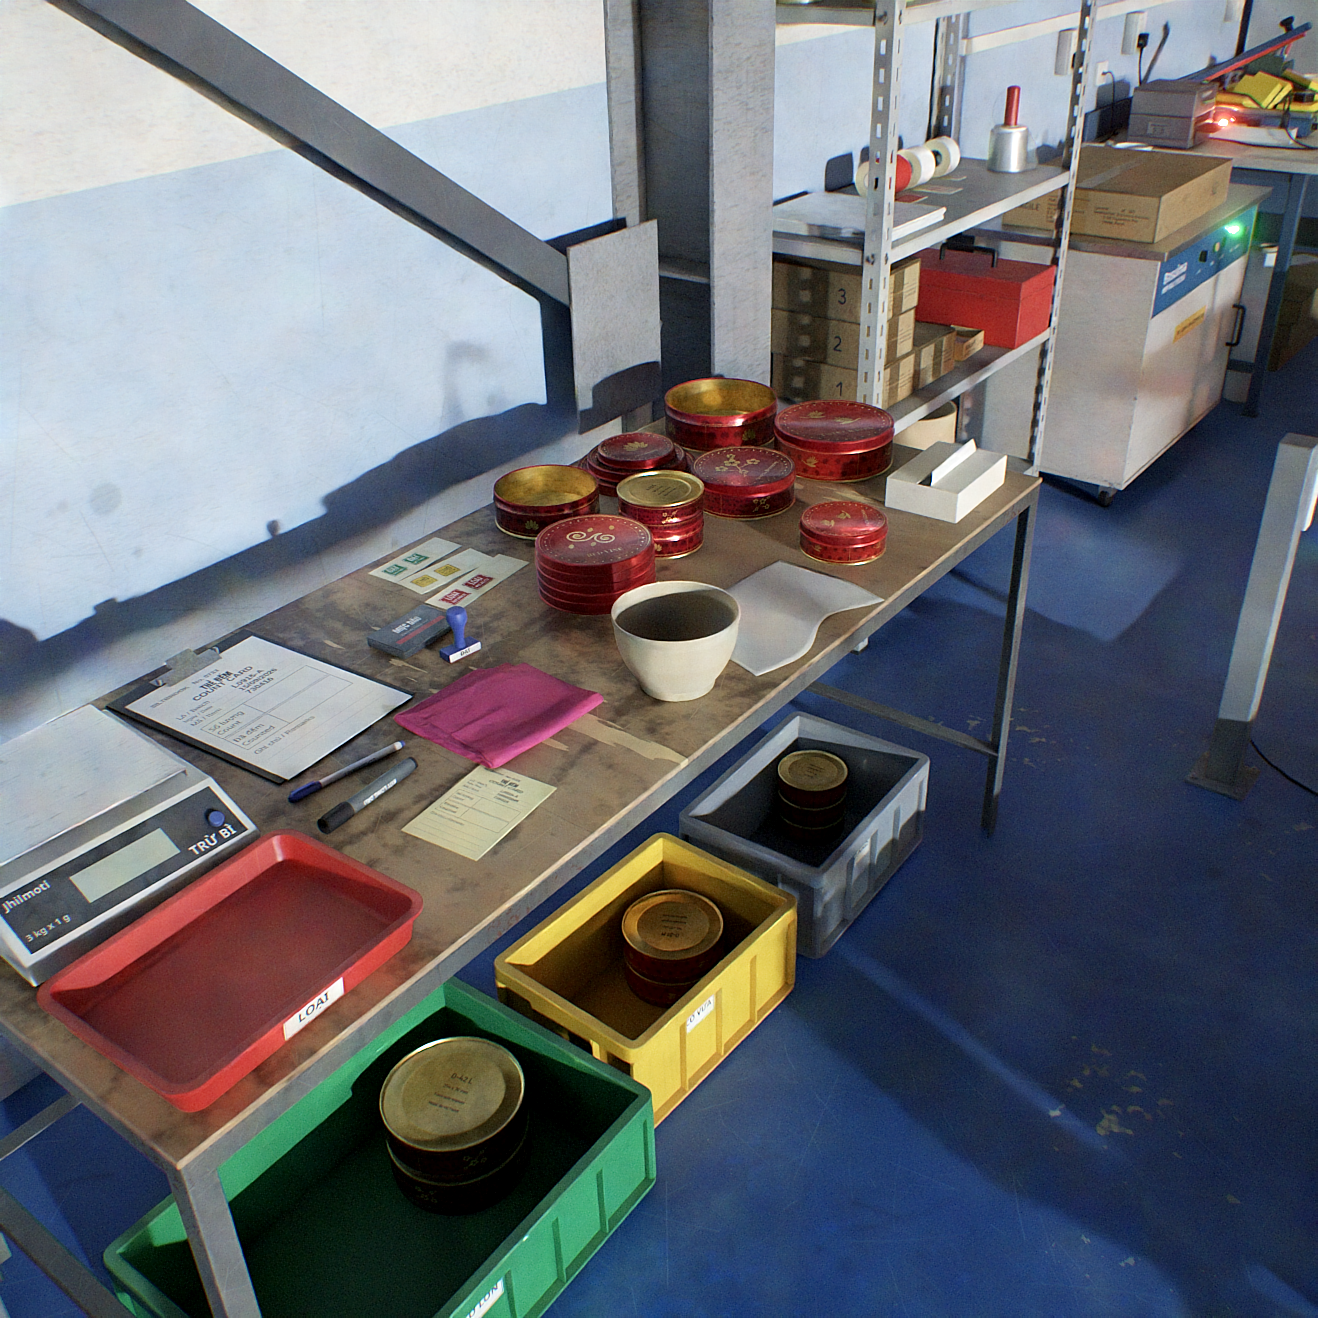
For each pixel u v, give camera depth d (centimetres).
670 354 283.5
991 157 337.5
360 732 163.8
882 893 247.8
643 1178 193.4
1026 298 338.0
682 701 167.8
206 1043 120.6
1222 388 471.0
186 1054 119.5
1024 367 381.1
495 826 146.8
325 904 136.3
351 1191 193.3
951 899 245.8
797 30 296.3
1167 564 357.4
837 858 225.8
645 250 258.7
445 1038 199.4
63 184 176.4
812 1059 214.1
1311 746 284.0
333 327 218.6
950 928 239.2
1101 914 241.2
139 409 195.0
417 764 156.1
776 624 183.1
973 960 232.2
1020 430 390.2
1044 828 262.8
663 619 174.5
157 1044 120.6
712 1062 211.8
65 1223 191.9
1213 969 228.7
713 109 240.9
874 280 276.0
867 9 252.9
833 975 230.0
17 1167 200.5
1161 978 227.2
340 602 192.9
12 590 187.5
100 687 203.6
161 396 197.2
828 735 261.1
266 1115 116.9
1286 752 282.4
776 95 297.2
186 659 177.3
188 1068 118.1
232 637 184.3
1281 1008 220.7
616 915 228.2
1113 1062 211.9
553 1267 178.5
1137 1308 176.2
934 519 211.3
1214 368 418.3
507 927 137.9
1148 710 297.5
